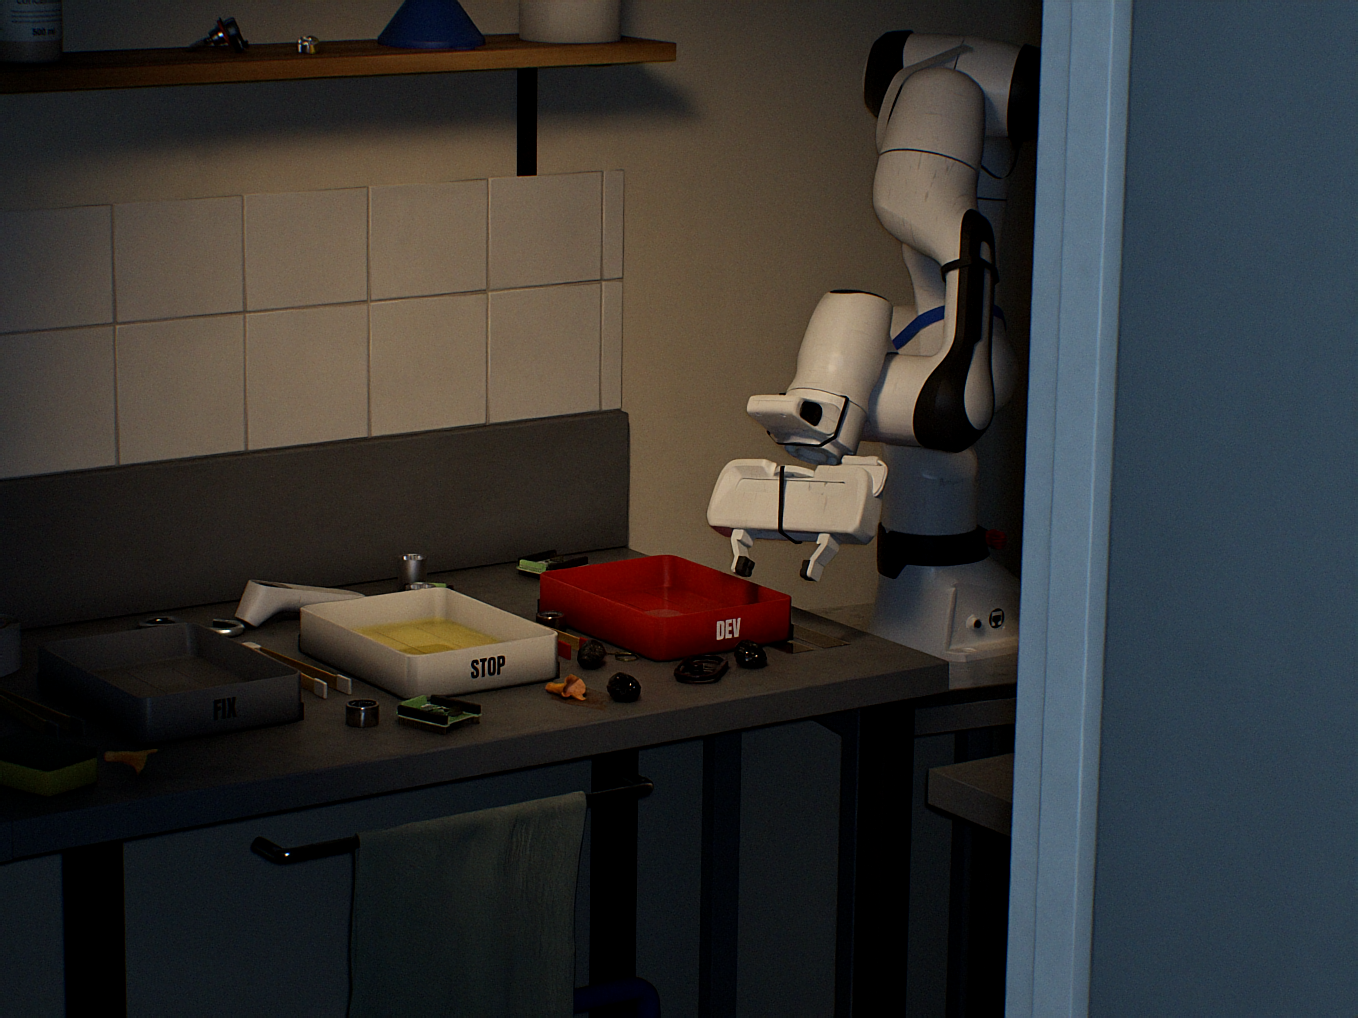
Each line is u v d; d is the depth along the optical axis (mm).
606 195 3977
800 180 4134
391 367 3859
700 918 4227
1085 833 1623
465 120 3859
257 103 3711
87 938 3111
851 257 4199
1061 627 1613
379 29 3777
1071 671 1611
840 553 4275
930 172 3698
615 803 4053
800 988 4371
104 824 3064
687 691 3453
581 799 3287
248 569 3786
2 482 3610
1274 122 1420
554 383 3985
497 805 4058
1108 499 1591
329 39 3745
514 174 3908
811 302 4177
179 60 3499
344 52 3611
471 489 3929
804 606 4259
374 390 3852
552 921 3295
